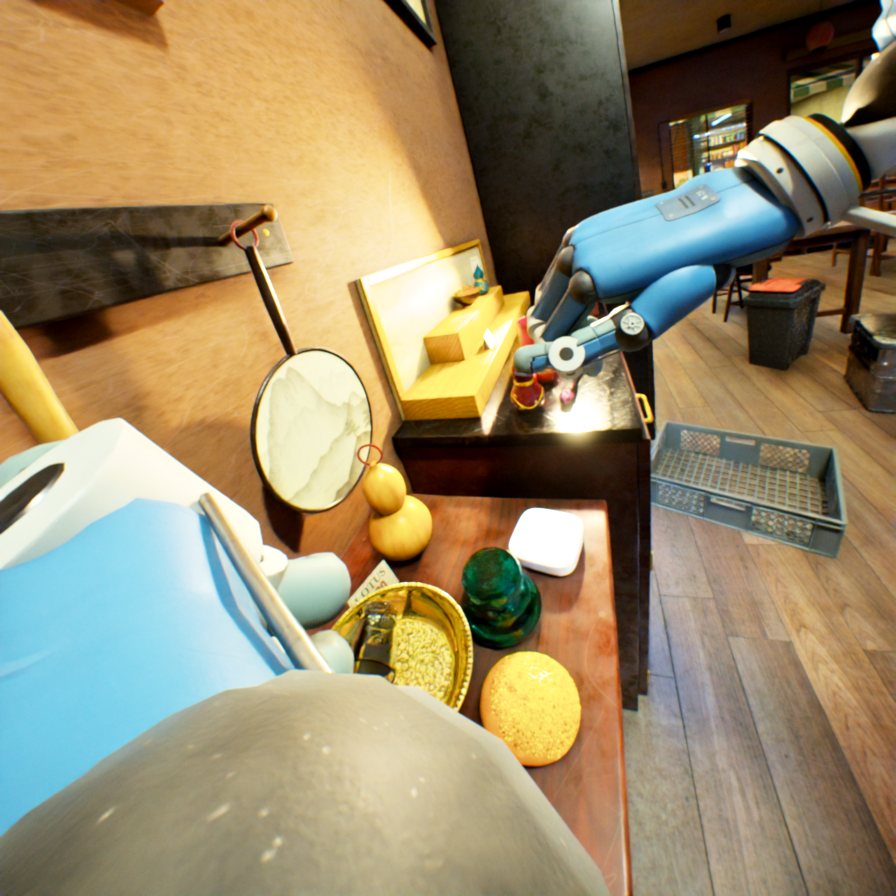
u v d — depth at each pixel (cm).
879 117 18.0
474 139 127.3
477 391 57.8
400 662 29.7
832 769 55.9
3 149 19.3
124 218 24.5
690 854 52.2
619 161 115.5
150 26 28.0
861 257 183.4
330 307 49.1
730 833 53.0
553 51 107.8
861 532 94.5
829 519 88.3
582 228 29.8
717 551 104.2
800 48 337.9
